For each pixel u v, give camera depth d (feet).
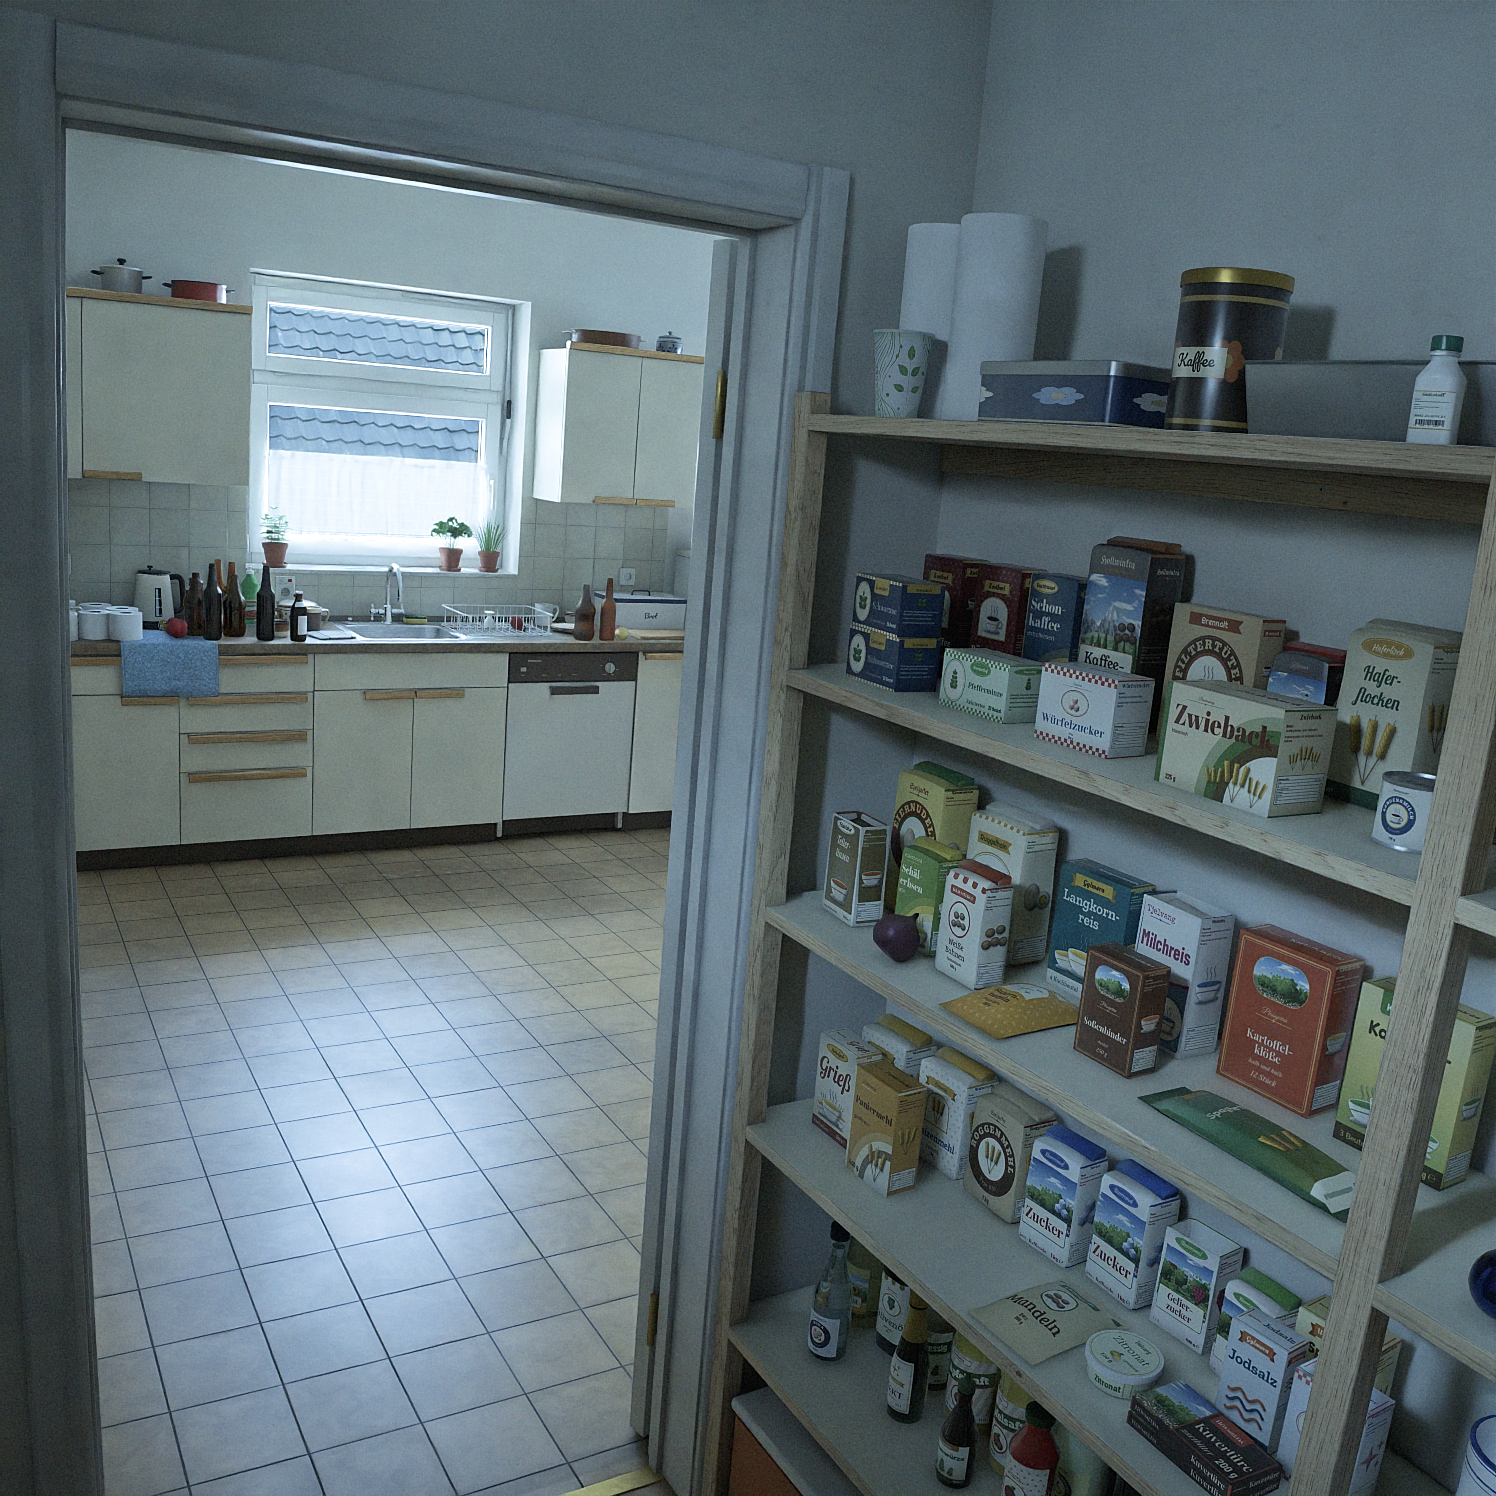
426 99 5.112
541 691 19.200
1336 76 4.794
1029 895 5.991
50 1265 5.378
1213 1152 4.498
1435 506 4.479
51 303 4.652
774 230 6.207
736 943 6.793
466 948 15.464
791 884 6.887
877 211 6.266
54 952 5.132
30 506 4.762
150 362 16.492
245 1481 7.412
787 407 6.221
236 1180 10.383
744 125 5.840
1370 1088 4.538
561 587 21.060
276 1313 8.871
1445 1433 4.636
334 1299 9.075
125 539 17.782
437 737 18.564
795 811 6.798
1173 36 5.418
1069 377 4.973
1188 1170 4.380
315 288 18.884
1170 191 5.477
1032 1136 6.038
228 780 17.180
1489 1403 4.494
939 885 6.018
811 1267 7.560
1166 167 5.488
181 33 4.693
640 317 20.714
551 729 19.409
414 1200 10.345
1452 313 4.472
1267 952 4.901
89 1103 11.305
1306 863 3.954
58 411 4.772
